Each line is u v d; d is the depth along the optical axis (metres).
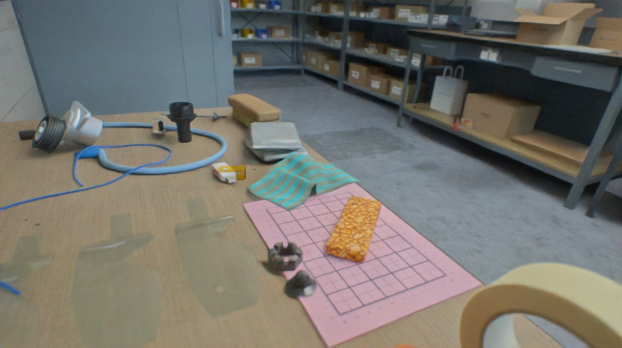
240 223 0.428
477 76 3.434
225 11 1.765
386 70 4.635
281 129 0.627
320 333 0.288
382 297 0.328
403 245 0.402
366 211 0.437
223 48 1.836
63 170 0.525
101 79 1.649
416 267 0.369
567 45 2.221
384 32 4.547
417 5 3.971
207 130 0.721
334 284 0.339
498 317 0.221
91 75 1.625
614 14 2.376
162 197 0.472
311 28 5.940
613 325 0.171
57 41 1.517
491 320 0.226
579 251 1.794
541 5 2.776
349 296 0.326
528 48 2.216
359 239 0.383
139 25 1.626
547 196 2.334
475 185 2.419
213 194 0.487
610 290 0.191
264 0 5.143
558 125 2.843
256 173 0.555
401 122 3.680
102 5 1.534
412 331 0.299
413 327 0.302
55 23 1.488
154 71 1.736
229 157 0.605
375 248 0.394
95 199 0.457
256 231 0.415
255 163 0.589
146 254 0.367
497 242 1.822
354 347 0.281
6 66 1.186
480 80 3.411
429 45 2.907
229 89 1.941
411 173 2.535
